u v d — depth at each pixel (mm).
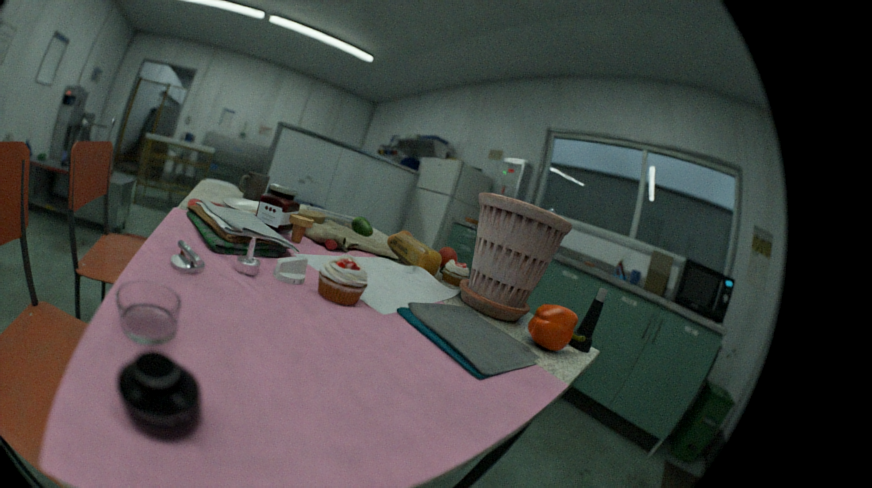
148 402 82
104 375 95
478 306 477
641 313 971
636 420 702
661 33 684
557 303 1532
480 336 339
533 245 422
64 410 50
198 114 4238
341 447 129
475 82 3290
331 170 2702
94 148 565
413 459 128
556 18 1401
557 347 336
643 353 870
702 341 493
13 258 582
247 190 899
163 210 2770
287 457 110
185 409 94
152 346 146
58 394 55
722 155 613
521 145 2624
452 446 144
